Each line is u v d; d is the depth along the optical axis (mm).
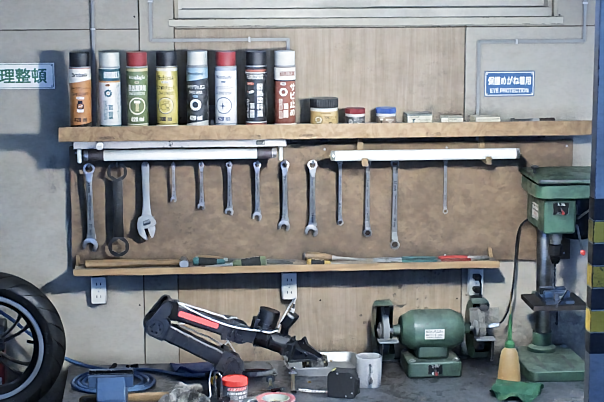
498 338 5203
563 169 5026
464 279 5158
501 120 5079
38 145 4963
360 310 5146
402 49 5012
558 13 5036
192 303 5093
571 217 4870
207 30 4948
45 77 4925
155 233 5020
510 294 4862
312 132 4810
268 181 5023
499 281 5170
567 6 5035
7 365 4848
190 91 4844
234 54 4817
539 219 4924
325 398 4725
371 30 4993
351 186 5050
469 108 5063
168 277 5068
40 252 5021
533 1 5103
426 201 5080
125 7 4913
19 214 4994
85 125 4819
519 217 5116
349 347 5164
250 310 5113
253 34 4963
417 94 5041
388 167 5050
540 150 5084
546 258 5060
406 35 5006
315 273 5112
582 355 5238
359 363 4818
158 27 4930
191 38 4942
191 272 4928
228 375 4624
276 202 5037
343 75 5010
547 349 5090
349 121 4887
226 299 5100
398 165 5015
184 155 4832
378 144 5034
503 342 5207
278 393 4706
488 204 5099
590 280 3481
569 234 5037
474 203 5095
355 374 4722
